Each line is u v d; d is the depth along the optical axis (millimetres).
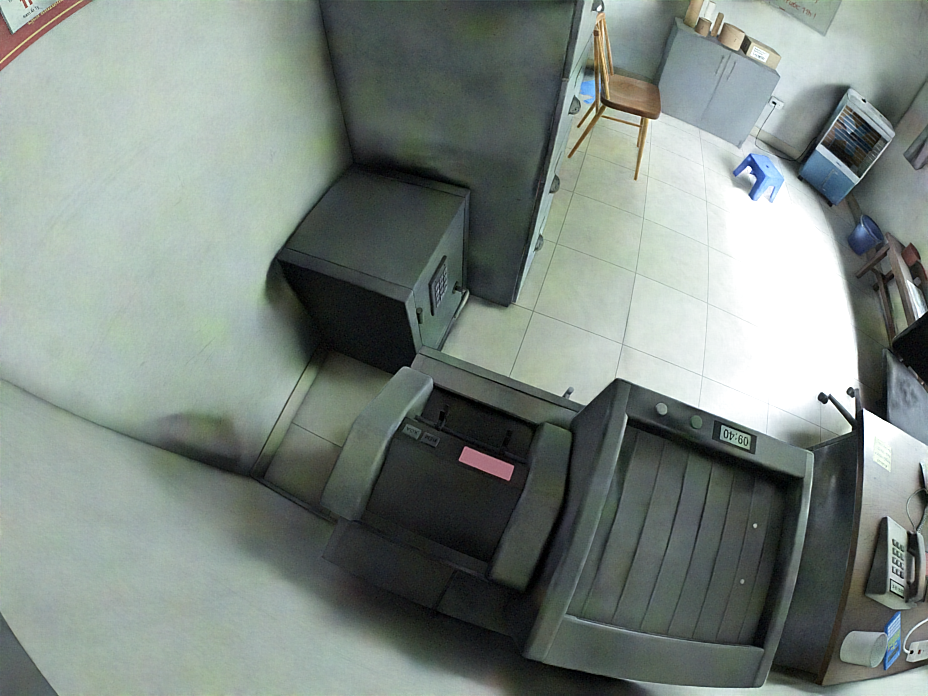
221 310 845
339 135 1022
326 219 1014
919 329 848
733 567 376
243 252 851
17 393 335
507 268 1356
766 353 1506
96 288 485
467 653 435
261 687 182
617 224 1811
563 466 501
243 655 212
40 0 150
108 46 308
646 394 453
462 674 354
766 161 1893
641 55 2315
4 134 219
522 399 673
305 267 942
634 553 396
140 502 379
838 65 1428
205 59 496
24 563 119
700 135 2278
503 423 624
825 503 651
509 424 623
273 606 336
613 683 424
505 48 667
